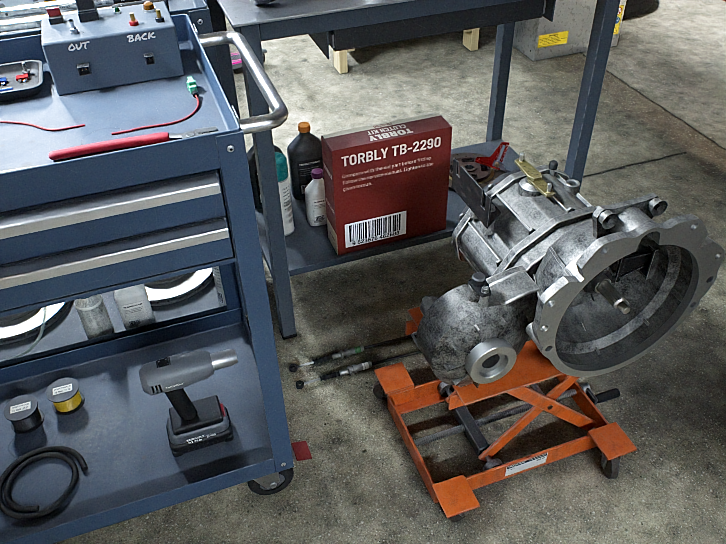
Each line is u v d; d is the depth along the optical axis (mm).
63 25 1100
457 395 1293
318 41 1455
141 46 1096
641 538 1414
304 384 1728
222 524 1455
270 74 3130
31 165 941
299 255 1817
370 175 1691
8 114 1055
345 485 1520
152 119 1034
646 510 1461
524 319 1234
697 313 1909
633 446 1478
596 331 1336
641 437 1602
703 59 3166
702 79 3010
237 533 1439
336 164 1637
